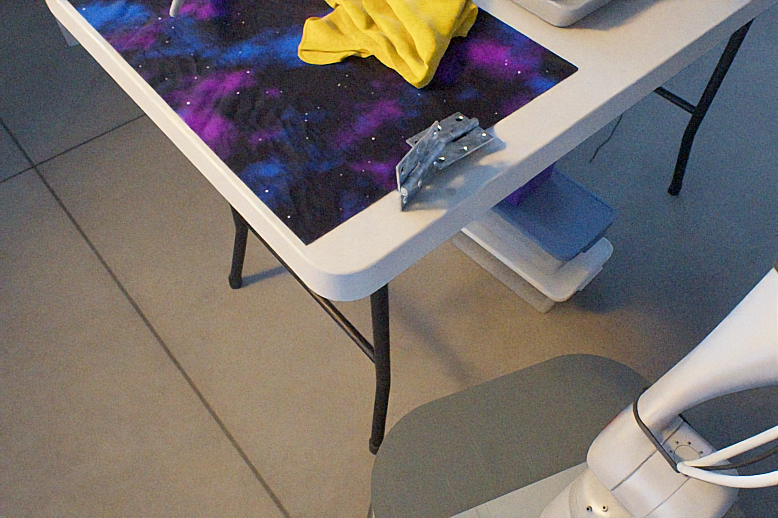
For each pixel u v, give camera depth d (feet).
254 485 3.513
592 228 3.780
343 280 1.525
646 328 4.202
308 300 4.270
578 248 3.670
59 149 5.095
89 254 4.460
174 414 3.753
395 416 3.781
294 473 3.559
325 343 4.072
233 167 1.697
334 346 4.060
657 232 4.718
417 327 4.162
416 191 1.653
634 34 2.134
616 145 5.292
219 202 4.790
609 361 2.963
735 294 4.389
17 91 5.522
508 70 1.989
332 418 3.763
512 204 3.874
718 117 5.545
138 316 4.160
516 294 4.307
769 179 5.091
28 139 5.157
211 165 1.732
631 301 4.332
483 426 2.753
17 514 3.388
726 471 1.568
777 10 6.633
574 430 2.752
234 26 2.098
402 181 1.548
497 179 1.711
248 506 3.443
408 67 1.924
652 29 2.155
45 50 5.892
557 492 2.556
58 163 4.999
